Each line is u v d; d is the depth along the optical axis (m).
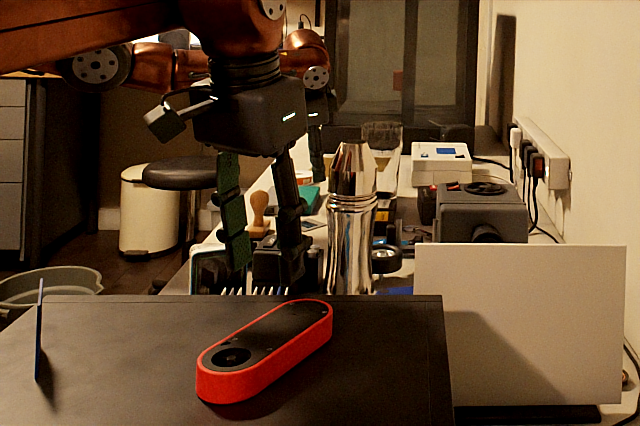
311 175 1.461
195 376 0.468
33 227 2.778
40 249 2.797
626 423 0.656
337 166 0.885
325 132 1.754
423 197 1.241
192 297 0.590
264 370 0.454
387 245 0.992
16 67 0.441
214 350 0.465
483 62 2.599
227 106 0.609
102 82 1.063
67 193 3.114
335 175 0.883
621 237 0.868
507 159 1.764
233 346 0.471
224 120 0.620
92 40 0.505
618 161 0.892
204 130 0.634
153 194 2.995
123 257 2.997
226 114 0.617
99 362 0.481
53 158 2.979
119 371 0.471
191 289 0.826
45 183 2.921
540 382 0.669
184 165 2.447
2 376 0.460
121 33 0.535
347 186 0.878
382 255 0.965
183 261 2.448
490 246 0.665
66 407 0.428
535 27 1.523
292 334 0.491
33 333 0.519
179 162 2.488
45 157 2.913
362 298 0.599
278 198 0.635
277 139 0.613
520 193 1.450
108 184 3.350
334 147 1.755
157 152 3.370
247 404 0.438
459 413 0.652
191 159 2.539
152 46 1.115
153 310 0.563
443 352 0.512
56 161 3.006
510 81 1.871
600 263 0.675
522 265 0.668
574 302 0.672
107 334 0.521
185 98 3.381
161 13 0.583
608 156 0.937
